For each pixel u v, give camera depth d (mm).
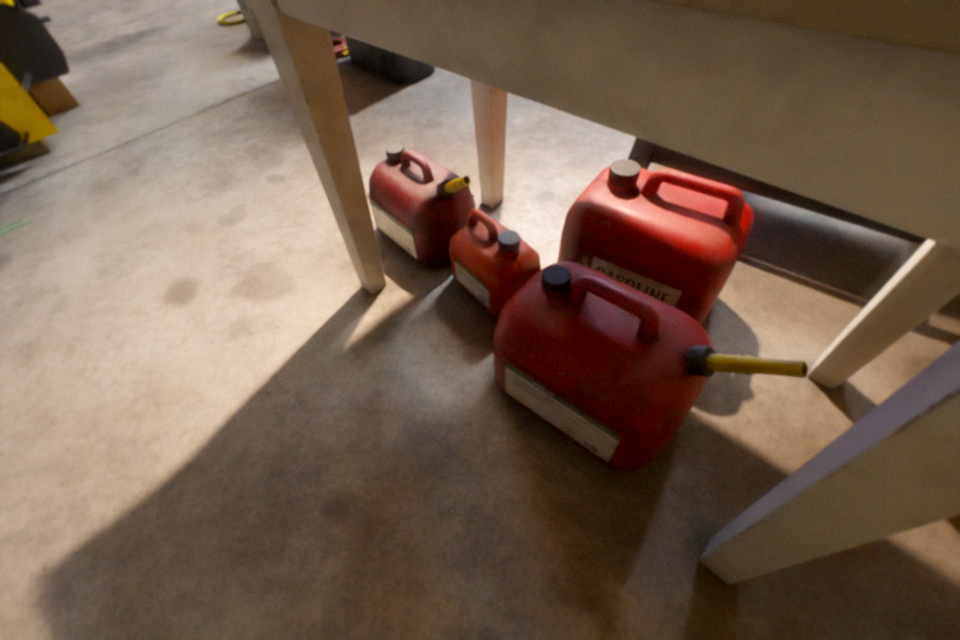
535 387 794
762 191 1038
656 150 1137
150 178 1630
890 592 682
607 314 727
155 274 1285
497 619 697
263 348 1080
